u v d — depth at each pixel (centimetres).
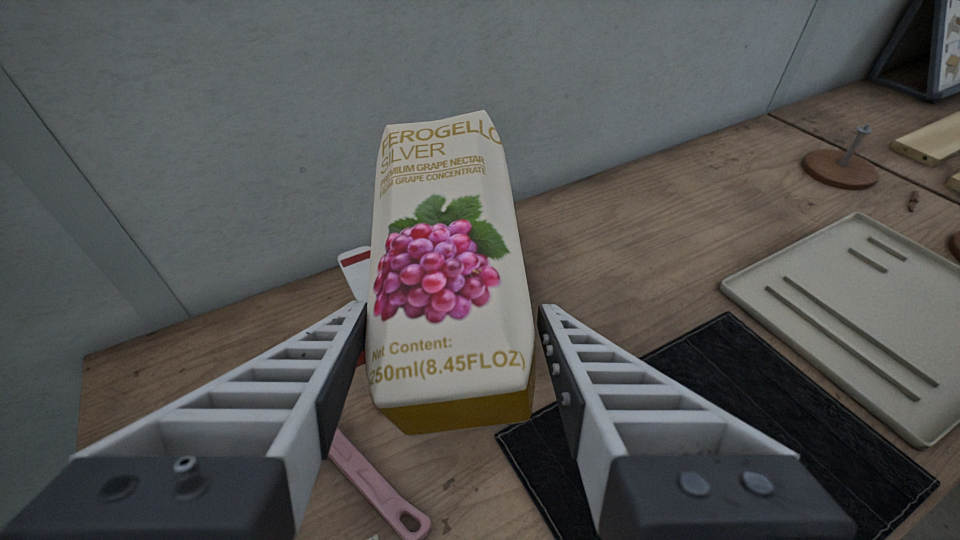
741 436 8.0
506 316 11.3
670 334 59.2
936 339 57.7
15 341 52.9
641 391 9.0
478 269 11.9
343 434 50.3
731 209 77.2
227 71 46.3
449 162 14.3
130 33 40.8
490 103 64.2
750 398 52.2
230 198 54.6
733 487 6.7
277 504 6.7
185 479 6.3
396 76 55.2
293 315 62.2
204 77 45.7
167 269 56.4
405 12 51.1
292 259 64.4
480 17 55.7
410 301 11.6
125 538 5.7
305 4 46.0
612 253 70.0
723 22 76.7
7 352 53.2
